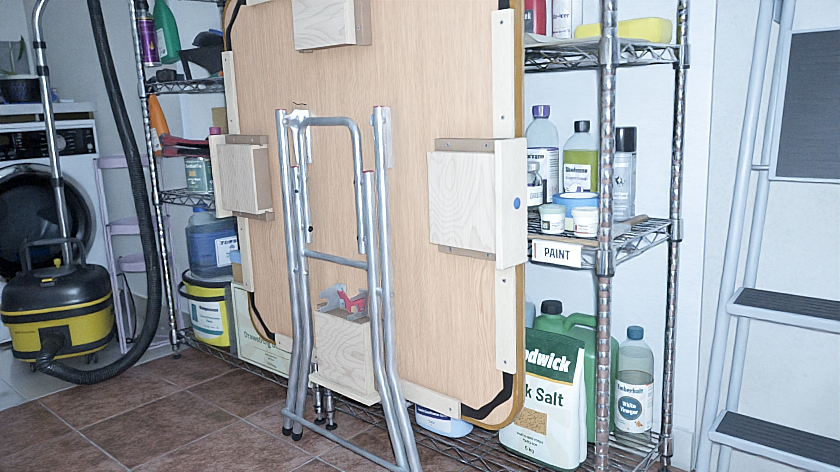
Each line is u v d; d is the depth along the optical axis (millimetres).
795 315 1129
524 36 1201
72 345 2212
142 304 2754
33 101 2650
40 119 3106
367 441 1701
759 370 1375
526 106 1631
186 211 2380
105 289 2287
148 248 2184
